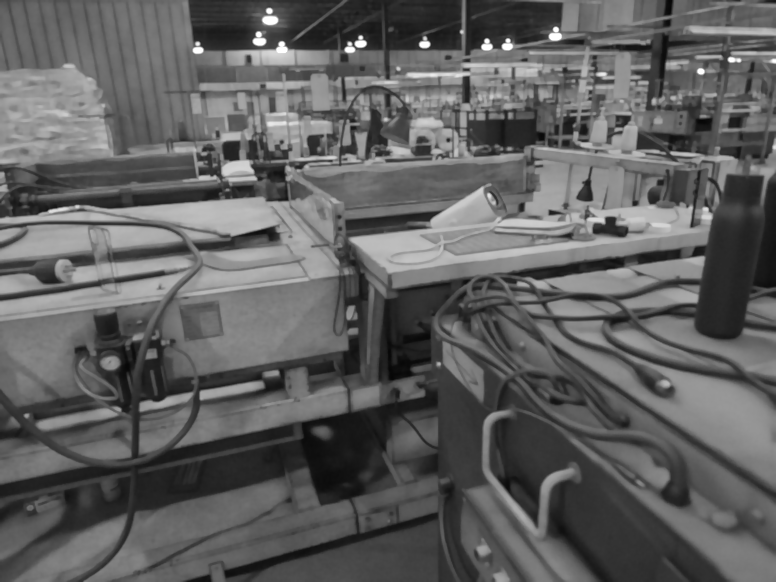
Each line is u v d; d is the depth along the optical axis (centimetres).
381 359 145.1
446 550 116.7
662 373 70.3
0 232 170.1
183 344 120.1
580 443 69.7
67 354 112.6
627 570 62.9
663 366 76.9
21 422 106.2
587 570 71.0
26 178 262.3
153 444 128.1
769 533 52.4
